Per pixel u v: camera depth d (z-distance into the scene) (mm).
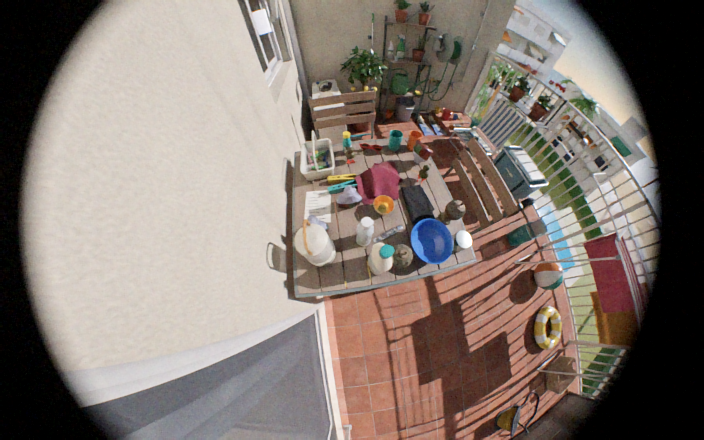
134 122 97
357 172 700
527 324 806
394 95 1617
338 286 509
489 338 847
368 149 758
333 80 1453
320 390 736
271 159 575
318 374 797
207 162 243
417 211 588
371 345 972
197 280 191
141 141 111
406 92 1592
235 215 326
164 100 133
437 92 1670
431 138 1800
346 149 692
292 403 411
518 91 876
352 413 738
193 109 195
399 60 1262
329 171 654
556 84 519
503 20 670
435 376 802
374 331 1015
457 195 1424
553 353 593
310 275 531
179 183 179
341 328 1044
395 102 1802
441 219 569
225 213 291
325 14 907
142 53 75
